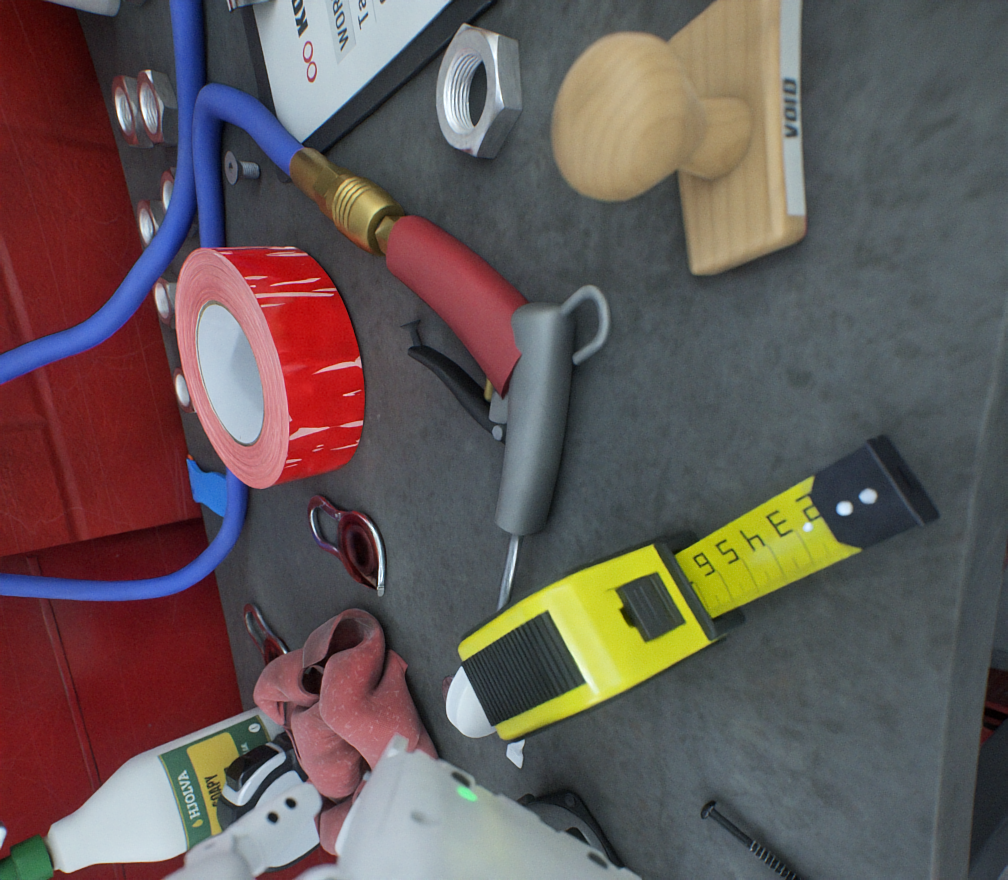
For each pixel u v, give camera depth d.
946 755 0.216
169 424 0.637
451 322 0.293
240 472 0.441
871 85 0.188
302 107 0.364
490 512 0.341
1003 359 0.182
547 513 0.303
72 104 0.559
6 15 0.536
